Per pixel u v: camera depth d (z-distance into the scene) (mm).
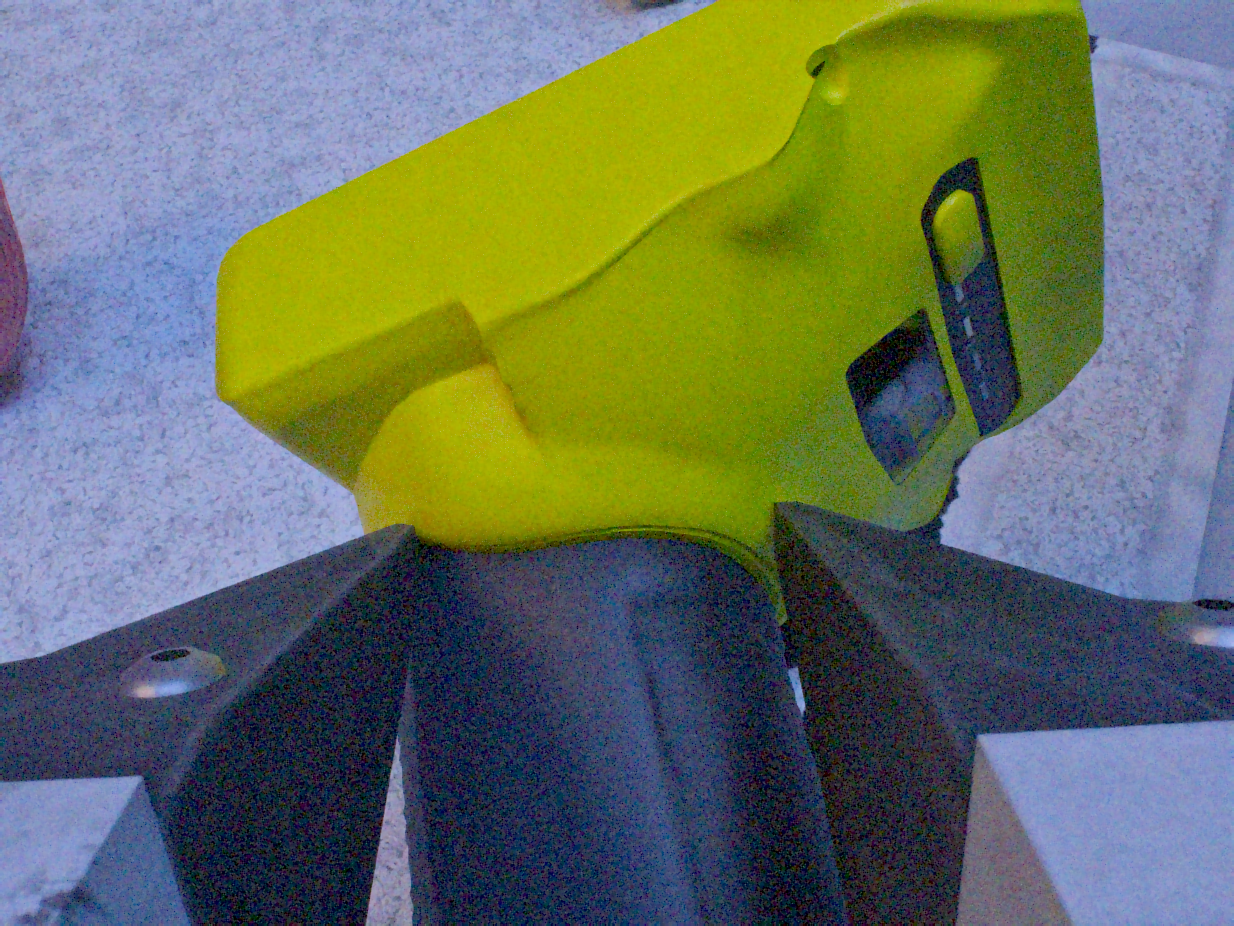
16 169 310
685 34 96
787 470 108
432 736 100
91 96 326
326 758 73
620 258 90
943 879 52
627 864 87
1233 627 56
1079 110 102
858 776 72
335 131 314
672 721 93
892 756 61
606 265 89
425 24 340
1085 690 52
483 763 96
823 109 89
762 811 91
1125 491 243
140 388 266
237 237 293
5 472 254
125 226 296
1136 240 283
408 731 105
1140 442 249
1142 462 246
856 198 95
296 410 105
